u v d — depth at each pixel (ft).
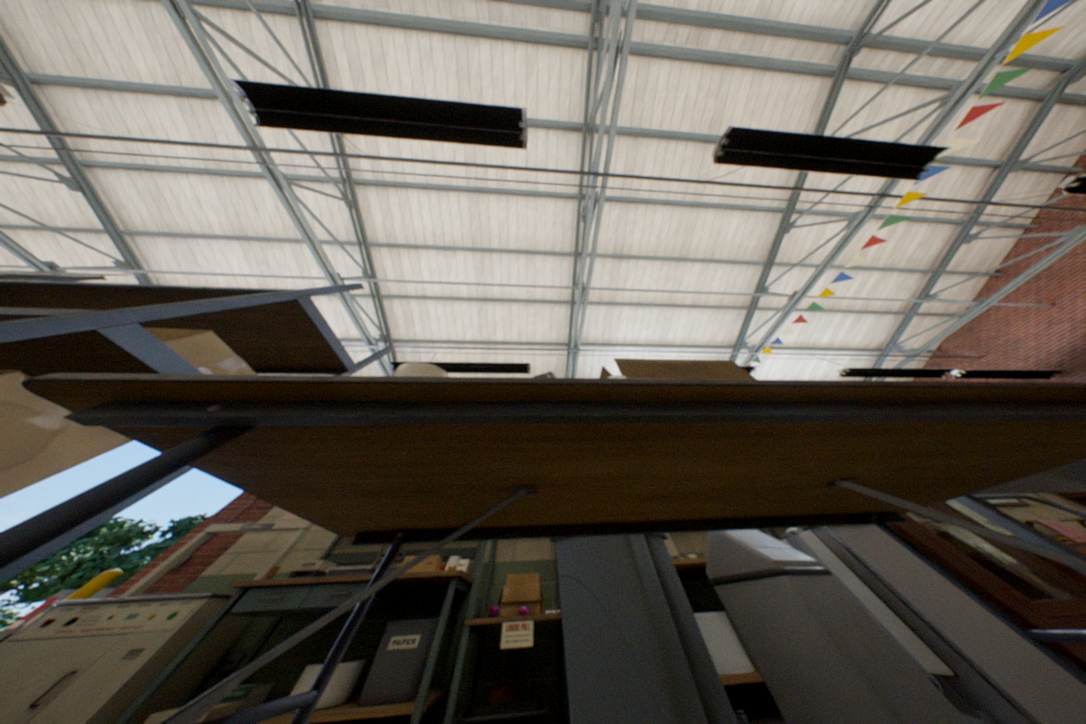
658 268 16.664
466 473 1.379
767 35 12.081
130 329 1.643
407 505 1.676
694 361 2.028
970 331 19.243
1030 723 2.570
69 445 1.577
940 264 17.290
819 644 2.403
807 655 2.437
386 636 5.140
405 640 5.097
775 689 2.521
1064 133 14.875
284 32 11.237
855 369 14.685
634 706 2.336
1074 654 5.278
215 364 2.265
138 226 13.885
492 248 15.056
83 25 10.785
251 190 13.537
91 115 11.947
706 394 0.987
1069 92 14.045
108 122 12.085
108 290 2.721
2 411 1.376
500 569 7.499
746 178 14.796
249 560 7.441
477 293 16.592
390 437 1.092
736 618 3.024
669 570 3.751
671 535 8.675
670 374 1.842
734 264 16.875
